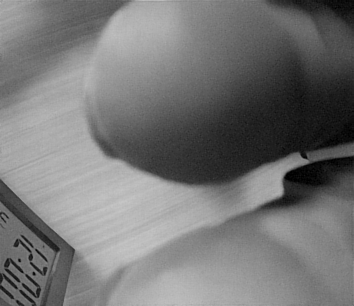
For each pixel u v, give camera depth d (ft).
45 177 0.457
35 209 0.457
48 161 0.455
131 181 0.511
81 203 0.485
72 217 0.482
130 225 0.522
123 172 0.503
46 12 0.416
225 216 0.591
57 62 0.437
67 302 0.499
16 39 0.406
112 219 0.508
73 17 0.433
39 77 0.430
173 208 0.547
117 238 0.517
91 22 0.445
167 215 0.545
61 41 0.433
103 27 0.453
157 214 0.537
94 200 0.492
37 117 0.439
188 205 0.557
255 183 0.605
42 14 0.414
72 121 0.460
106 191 0.497
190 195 0.555
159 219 0.540
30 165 0.445
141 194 0.521
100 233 0.504
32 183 0.450
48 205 0.465
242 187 0.595
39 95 0.435
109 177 0.496
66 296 0.496
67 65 0.443
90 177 0.484
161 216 0.541
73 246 0.489
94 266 0.508
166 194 0.538
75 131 0.464
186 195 0.552
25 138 0.436
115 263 0.522
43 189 0.458
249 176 0.597
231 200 0.590
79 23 0.438
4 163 0.429
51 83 0.439
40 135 0.445
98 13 0.446
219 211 0.584
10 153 0.430
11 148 0.430
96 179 0.488
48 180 0.459
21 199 0.447
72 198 0.478
